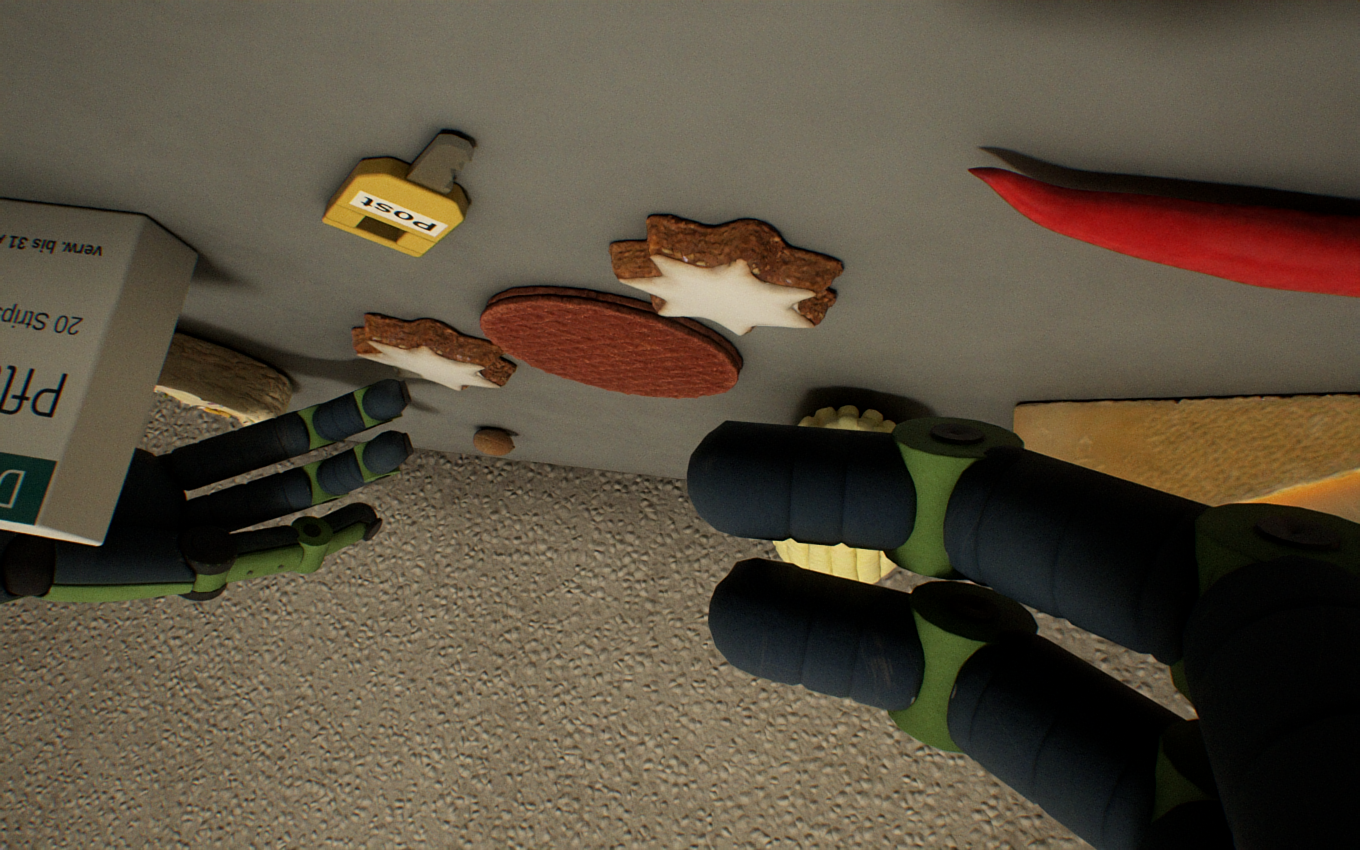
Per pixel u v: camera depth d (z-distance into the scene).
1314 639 0.086
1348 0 0.169
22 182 0.350
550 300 0.340
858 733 0.528
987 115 0.212
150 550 0.423
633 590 0.587
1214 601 0.100
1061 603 0.117
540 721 0.583
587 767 0.567
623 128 0.243
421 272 0.354
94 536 0.351
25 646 0.711
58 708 0.688
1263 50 0.182
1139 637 0.112
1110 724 0.114
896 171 0.238
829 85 0.213
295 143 0.284
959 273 0.279
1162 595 0.108
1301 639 0.087
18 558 0.402
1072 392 0.342
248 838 0.619
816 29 0.198
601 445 0.532
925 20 0.190
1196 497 0.317
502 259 0.330
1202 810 0.102
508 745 0.585
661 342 0.354
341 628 0.639
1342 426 0.301
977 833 0.499
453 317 0.391
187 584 0.432
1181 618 0.107
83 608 0.705
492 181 0.281
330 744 0.620
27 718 0.694
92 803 0.660
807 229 0.272
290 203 0.322
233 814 0.627
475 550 0.625
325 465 0.461
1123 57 0.189
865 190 0.248
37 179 0.345
